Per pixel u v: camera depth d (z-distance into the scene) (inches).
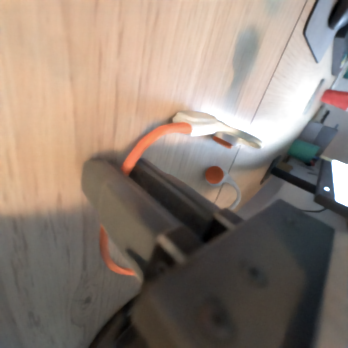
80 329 6.74
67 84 2.66
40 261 3.86
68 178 3.40
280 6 6.15
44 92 2.50
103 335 8.16
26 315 4.32
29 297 4.12
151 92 3.87
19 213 3.05
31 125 2.58
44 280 4.21
